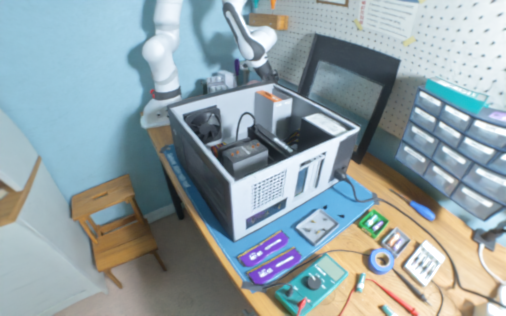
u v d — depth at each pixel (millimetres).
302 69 987
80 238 1027
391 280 429
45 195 772
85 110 909
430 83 439
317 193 654
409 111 637
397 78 632
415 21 490
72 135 916
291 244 526
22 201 600
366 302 395
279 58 1085
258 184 497
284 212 596
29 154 735
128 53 909
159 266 1255
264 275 455
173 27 792
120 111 1039
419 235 522
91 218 1131
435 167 485
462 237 495
